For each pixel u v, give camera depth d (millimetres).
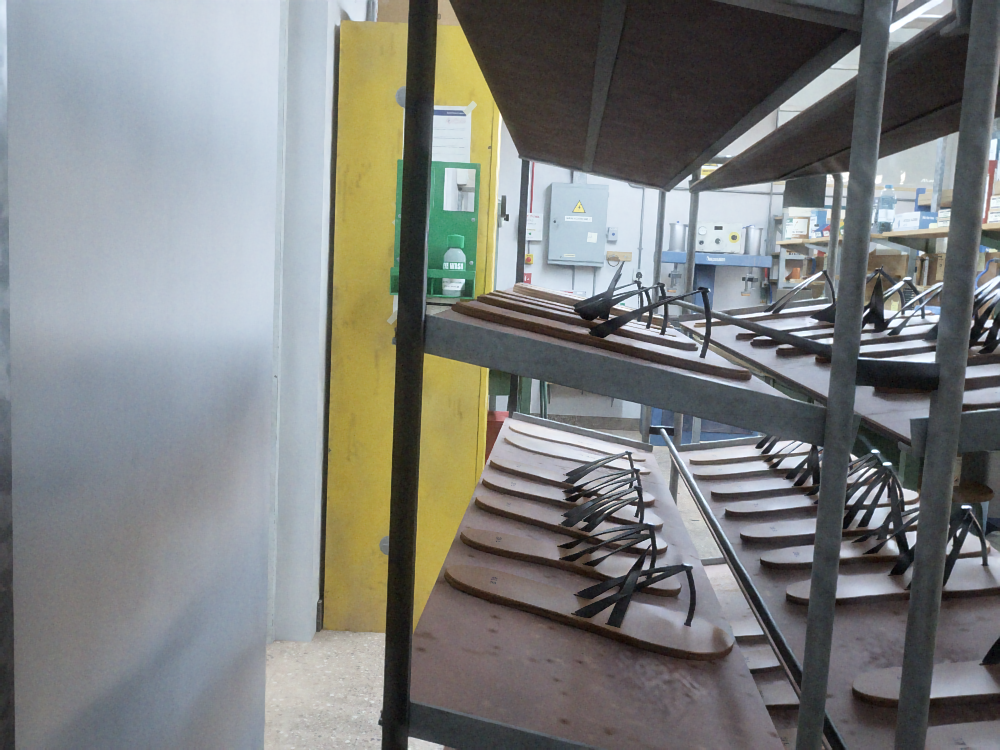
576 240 6931
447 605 808
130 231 707
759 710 740
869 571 1034
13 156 535
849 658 829
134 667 760
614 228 6999
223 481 984
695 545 4266
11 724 526
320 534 3068
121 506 717
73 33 600
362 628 3091
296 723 2468
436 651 713
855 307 537
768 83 758
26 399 564
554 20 715
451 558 929
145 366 751
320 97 2793
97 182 646
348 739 2400
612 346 780
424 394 2997
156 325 771
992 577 952
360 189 2922
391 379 2993
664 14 634
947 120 1074
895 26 4418
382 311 2967
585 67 855
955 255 531
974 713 711
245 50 985
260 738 1207
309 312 2869
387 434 3014
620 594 839
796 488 1392
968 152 523
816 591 559
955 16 535
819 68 666
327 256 2948
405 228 554
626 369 566
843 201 7022
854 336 539
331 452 3022
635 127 1123
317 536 3017
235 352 1005
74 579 642
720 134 1039
